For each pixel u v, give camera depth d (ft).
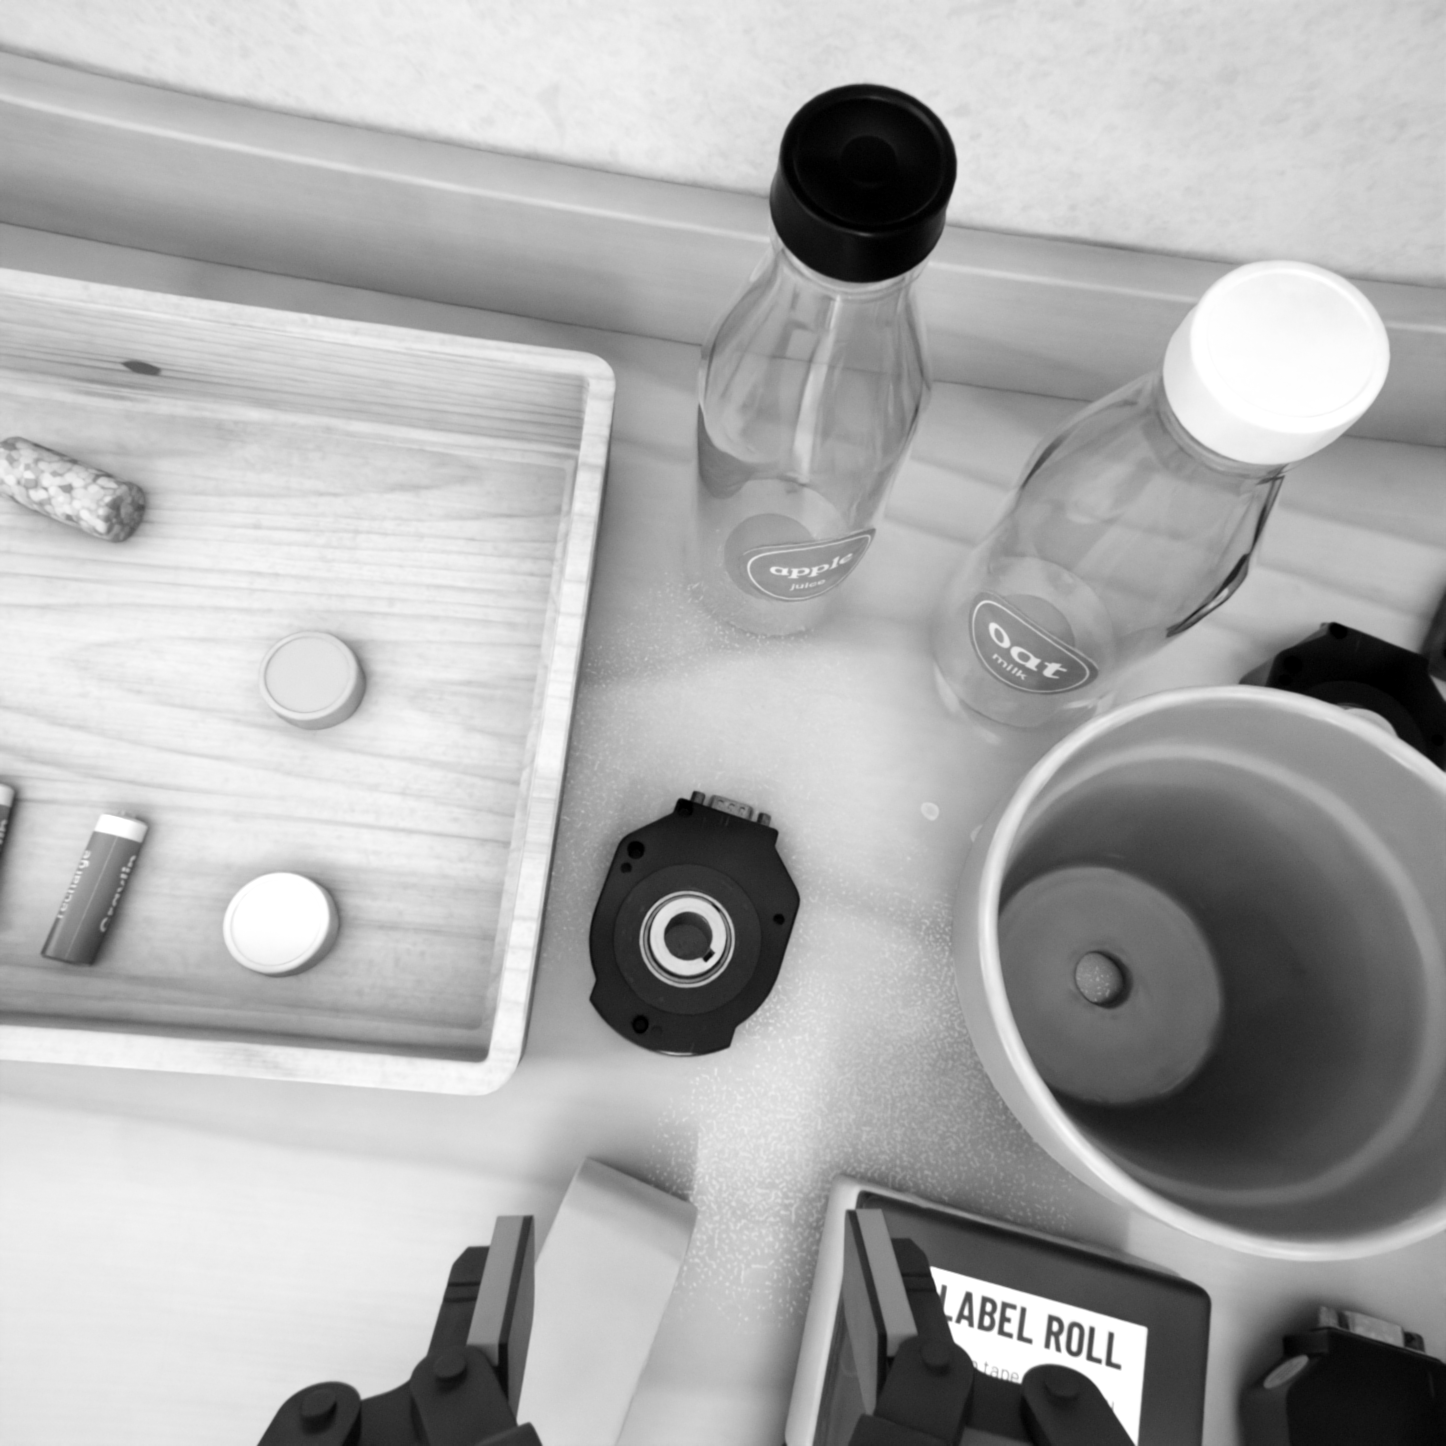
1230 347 0.927
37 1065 1.347
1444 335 1.455
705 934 1.408
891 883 1.460
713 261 1.477
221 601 1.474
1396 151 1.307
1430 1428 1.245
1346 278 1.462
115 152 1.456
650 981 1.310
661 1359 1.305
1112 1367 1.126
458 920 1.387
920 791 1.494
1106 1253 1.219
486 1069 1.185
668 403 1.621
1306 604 1.597
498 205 1.437
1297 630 1.586
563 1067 1.378
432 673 1.466
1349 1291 1.371
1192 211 1.410
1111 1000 1.439
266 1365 1.283
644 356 1.638
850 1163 1.370
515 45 1.310
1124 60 1.233
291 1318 1.295
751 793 1.480
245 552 1.493
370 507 1.520
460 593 1.496
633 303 1.576
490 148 1.456
